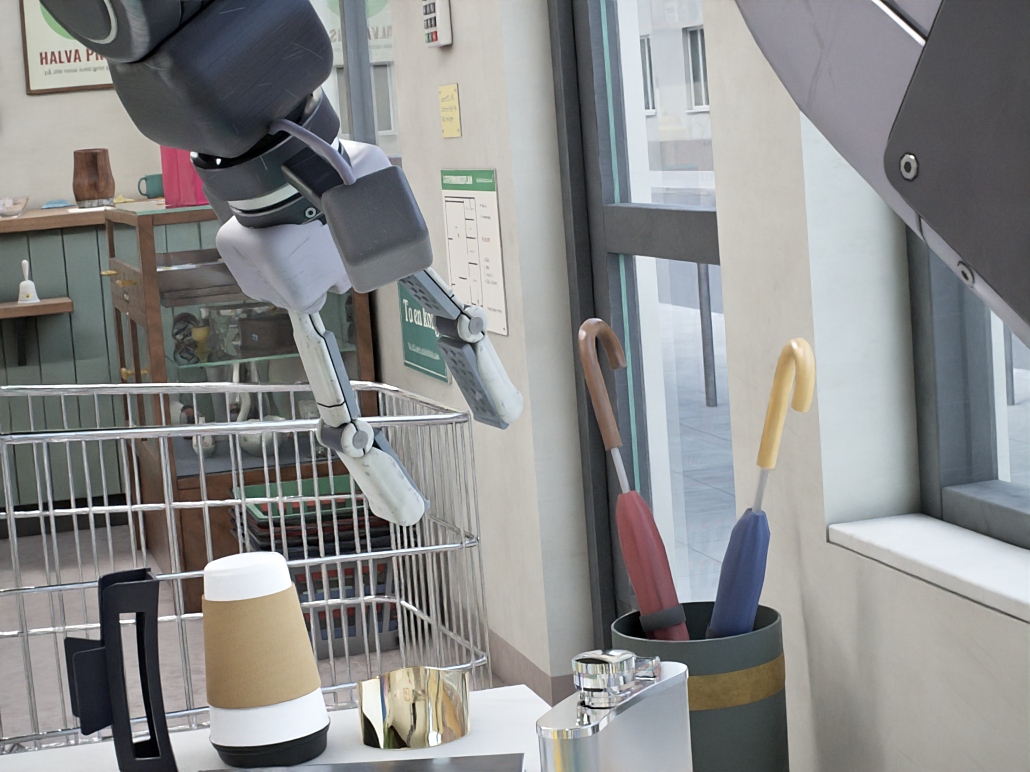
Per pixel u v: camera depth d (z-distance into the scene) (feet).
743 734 8.002
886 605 7.872
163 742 3.617
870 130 1.034
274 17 2.040
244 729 3.698
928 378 8.277
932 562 7.520
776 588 8.945
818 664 8.574
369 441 2.274
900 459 8.429
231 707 3.700
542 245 12.388
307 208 2.127
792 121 8.265
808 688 8.704
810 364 7.511
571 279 12.370
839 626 8.326
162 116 2.058
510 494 13.115
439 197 14.125
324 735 3.777
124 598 3.587
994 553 7.577
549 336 12.449
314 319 2.219
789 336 8.529
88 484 5.599
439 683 3.813
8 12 26.435
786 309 8.530
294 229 2.131
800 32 1.068
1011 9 0.939
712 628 8.052
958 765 7.396
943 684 7.458
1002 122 0.953
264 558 3.762
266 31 2.035
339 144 2.171
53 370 20.220
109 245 18.928
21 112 26.595
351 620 14.756
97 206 21.206
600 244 12.083
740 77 8.740
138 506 6.899
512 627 13.414
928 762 7.637
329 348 2.221
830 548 8.339
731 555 7.946
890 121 1.021
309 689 3.739
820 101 1.064
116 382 20.393
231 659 3.696
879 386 8.376
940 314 8.203
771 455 7.837
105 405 20.384
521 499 12.871
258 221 2.138
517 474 12.902
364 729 3.821
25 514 6.811
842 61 1.044
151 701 3.606
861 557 8.054
